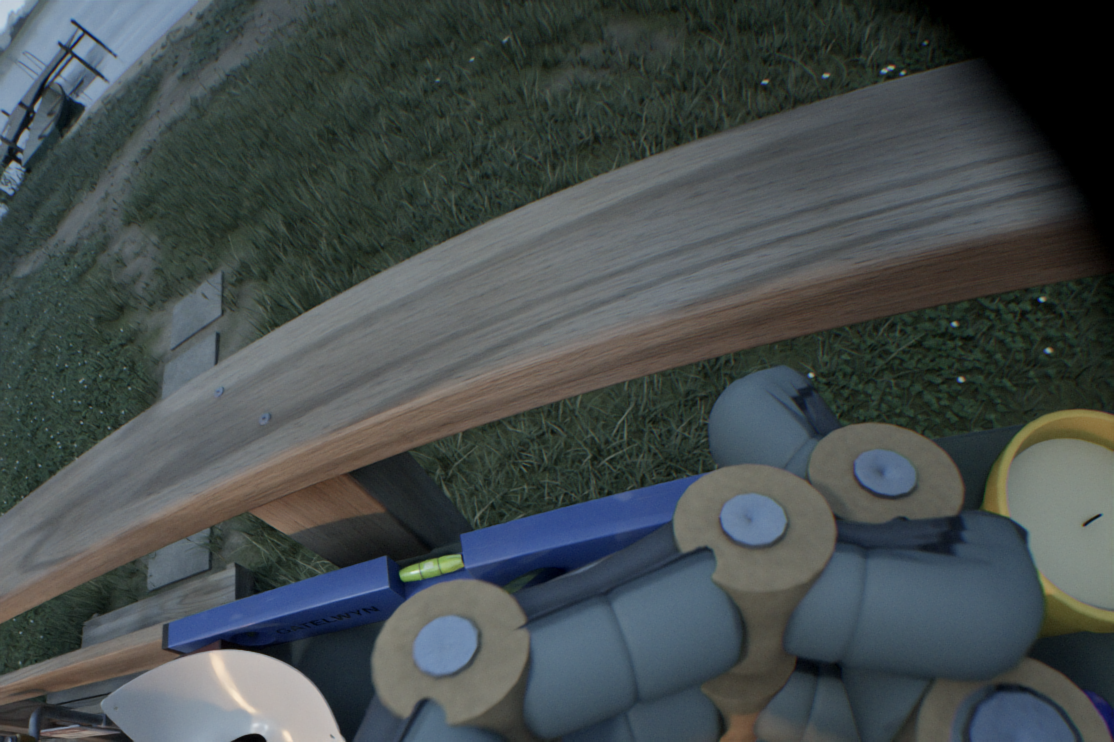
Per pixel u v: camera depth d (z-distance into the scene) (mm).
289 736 377
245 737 413
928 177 65
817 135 87
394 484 324
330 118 2197
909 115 63
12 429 4226
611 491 1279
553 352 166
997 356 522
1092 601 78
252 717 388
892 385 729
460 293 192
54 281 4366
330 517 324
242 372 278
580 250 155
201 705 393
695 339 140
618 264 146
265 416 260
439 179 1715
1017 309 462
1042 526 92
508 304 177
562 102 1375
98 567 382
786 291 108
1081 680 99
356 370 226
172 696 388
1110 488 69
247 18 3280
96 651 756
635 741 52
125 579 2744
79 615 2866
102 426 3126
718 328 132
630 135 1184
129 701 379
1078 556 82
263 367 267
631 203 140
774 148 99
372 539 349
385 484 313
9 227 6914
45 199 5819
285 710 361
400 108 1914
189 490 293
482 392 193
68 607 2940
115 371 3159
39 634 3215
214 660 368
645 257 138
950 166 59
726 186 114
